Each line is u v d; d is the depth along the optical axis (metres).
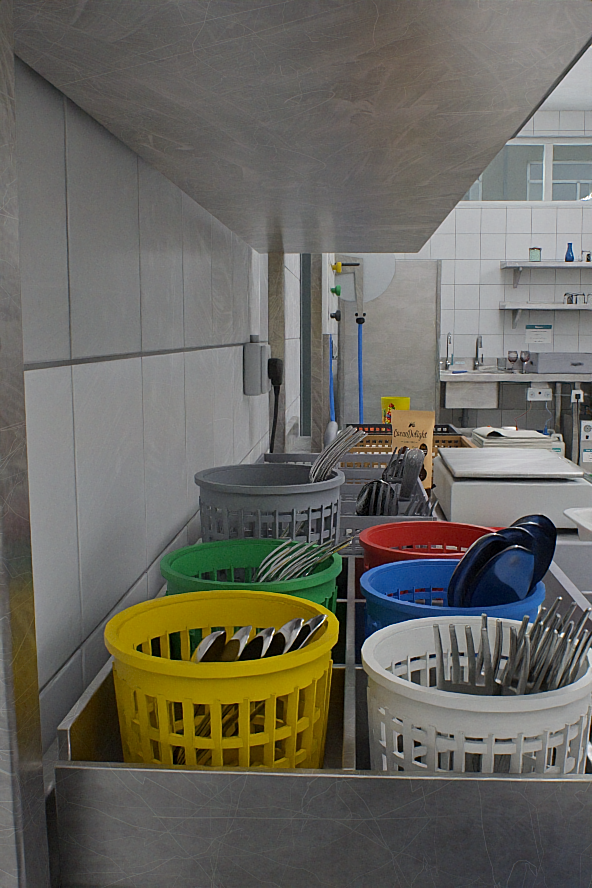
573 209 6.903
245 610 0.489
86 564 0.630
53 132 0.553
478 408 6.568
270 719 0.396
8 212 0.326
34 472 0.526
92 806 0.385
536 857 0.375
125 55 0.459
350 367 5.165
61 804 0.385
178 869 0.386
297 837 0.381
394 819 0.377
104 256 0.670
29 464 0.517
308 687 0.412
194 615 0.486
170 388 0.918
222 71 0.489
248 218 1.131
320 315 1.833
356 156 0.731
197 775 0.380
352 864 0.381
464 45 0.444
